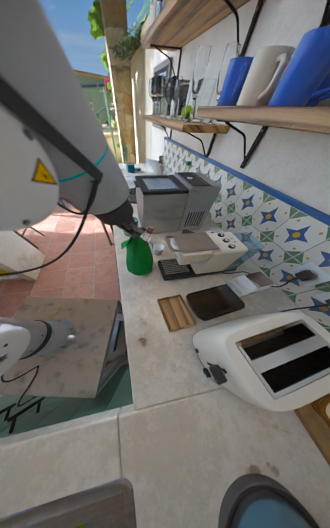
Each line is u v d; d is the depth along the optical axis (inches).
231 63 15.06
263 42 18.23
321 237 16.31
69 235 80.96
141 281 22.40
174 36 28.69
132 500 9.88
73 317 23.09
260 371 9.67
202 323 18.32
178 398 13.53
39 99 3.44
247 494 9.95
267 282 17.33
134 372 14.72
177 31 26.77
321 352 11.43
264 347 11.99
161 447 11.53
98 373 18.39
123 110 97.13
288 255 20.11
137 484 10.37
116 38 73.29
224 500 9.93
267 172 21.01
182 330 17.66
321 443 11.54
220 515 9.56
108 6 65.90
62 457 11.05
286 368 11.41
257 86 13.50
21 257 54.09
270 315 13.02
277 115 10.92
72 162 4.99
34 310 23.65
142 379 14.36
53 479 10.39
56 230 83.73
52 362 19.00
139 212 29.93
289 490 10.41
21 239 56.04
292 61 10.39
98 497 9.90
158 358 15.61
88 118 4.50
